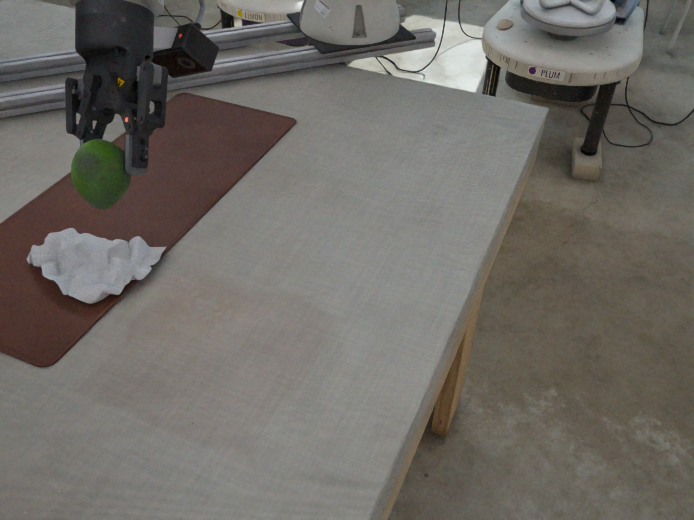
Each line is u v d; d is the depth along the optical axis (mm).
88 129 699
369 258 857
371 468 629
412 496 1478
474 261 857
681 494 1495
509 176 1007
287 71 1260
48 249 839
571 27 2219
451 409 1528
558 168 2495
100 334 749
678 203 2341
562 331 1865
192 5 3649
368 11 1245
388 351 739
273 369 717
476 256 865
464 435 1601
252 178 989
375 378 710
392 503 713
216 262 845
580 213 2285
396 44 1318
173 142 1056
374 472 626
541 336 1849
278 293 805
